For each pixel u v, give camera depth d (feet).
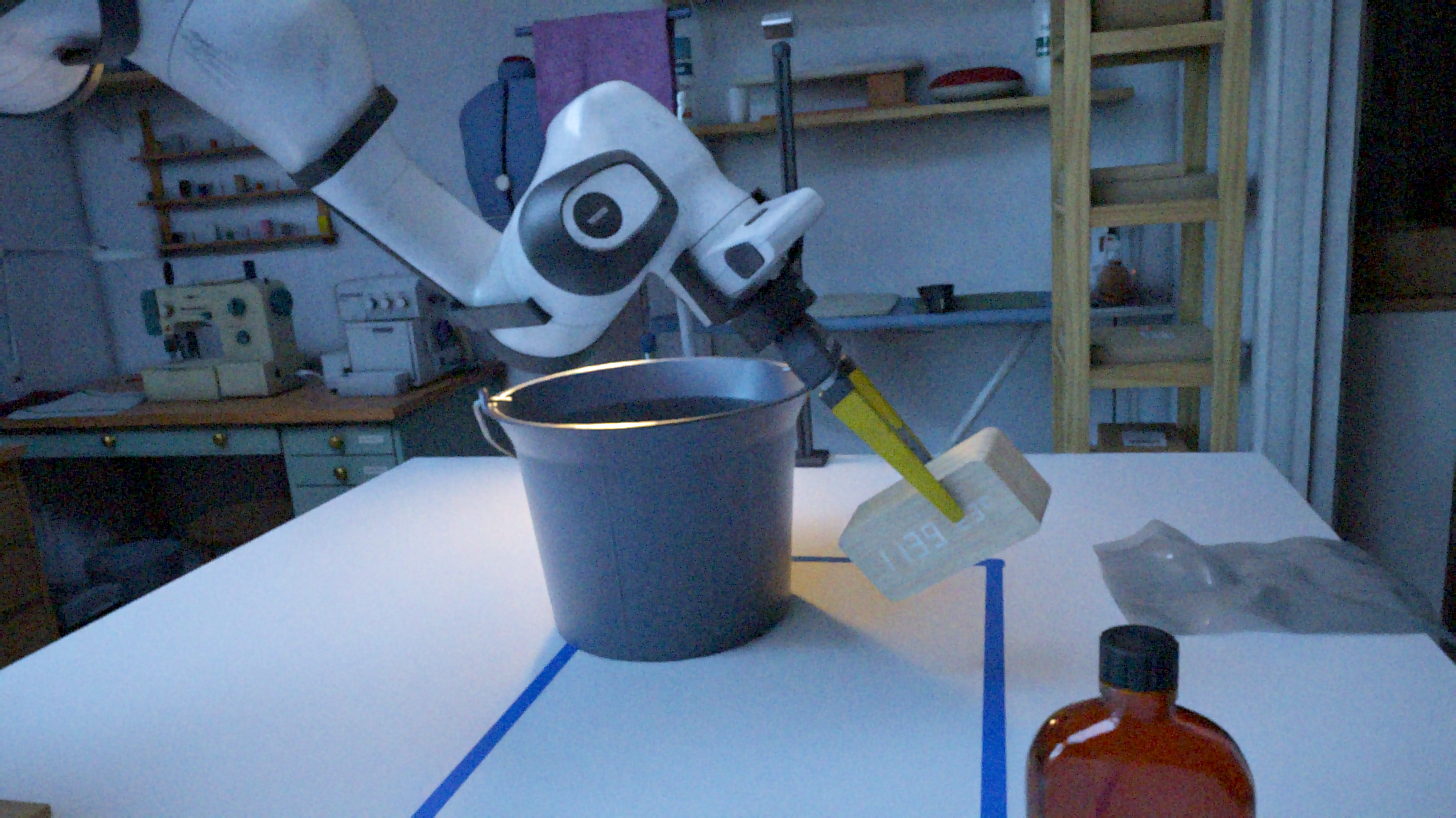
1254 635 2.901
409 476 5.288
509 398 3.311
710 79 8.629
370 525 4.524
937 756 2.428
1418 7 13.214
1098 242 8.253
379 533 4.404
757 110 8.603
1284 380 5.513
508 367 9.655
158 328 8.730
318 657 3.227
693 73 8.649
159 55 2.011
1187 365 5.828
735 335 9.097
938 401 8.835
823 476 4.733
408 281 8.406
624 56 6.721
